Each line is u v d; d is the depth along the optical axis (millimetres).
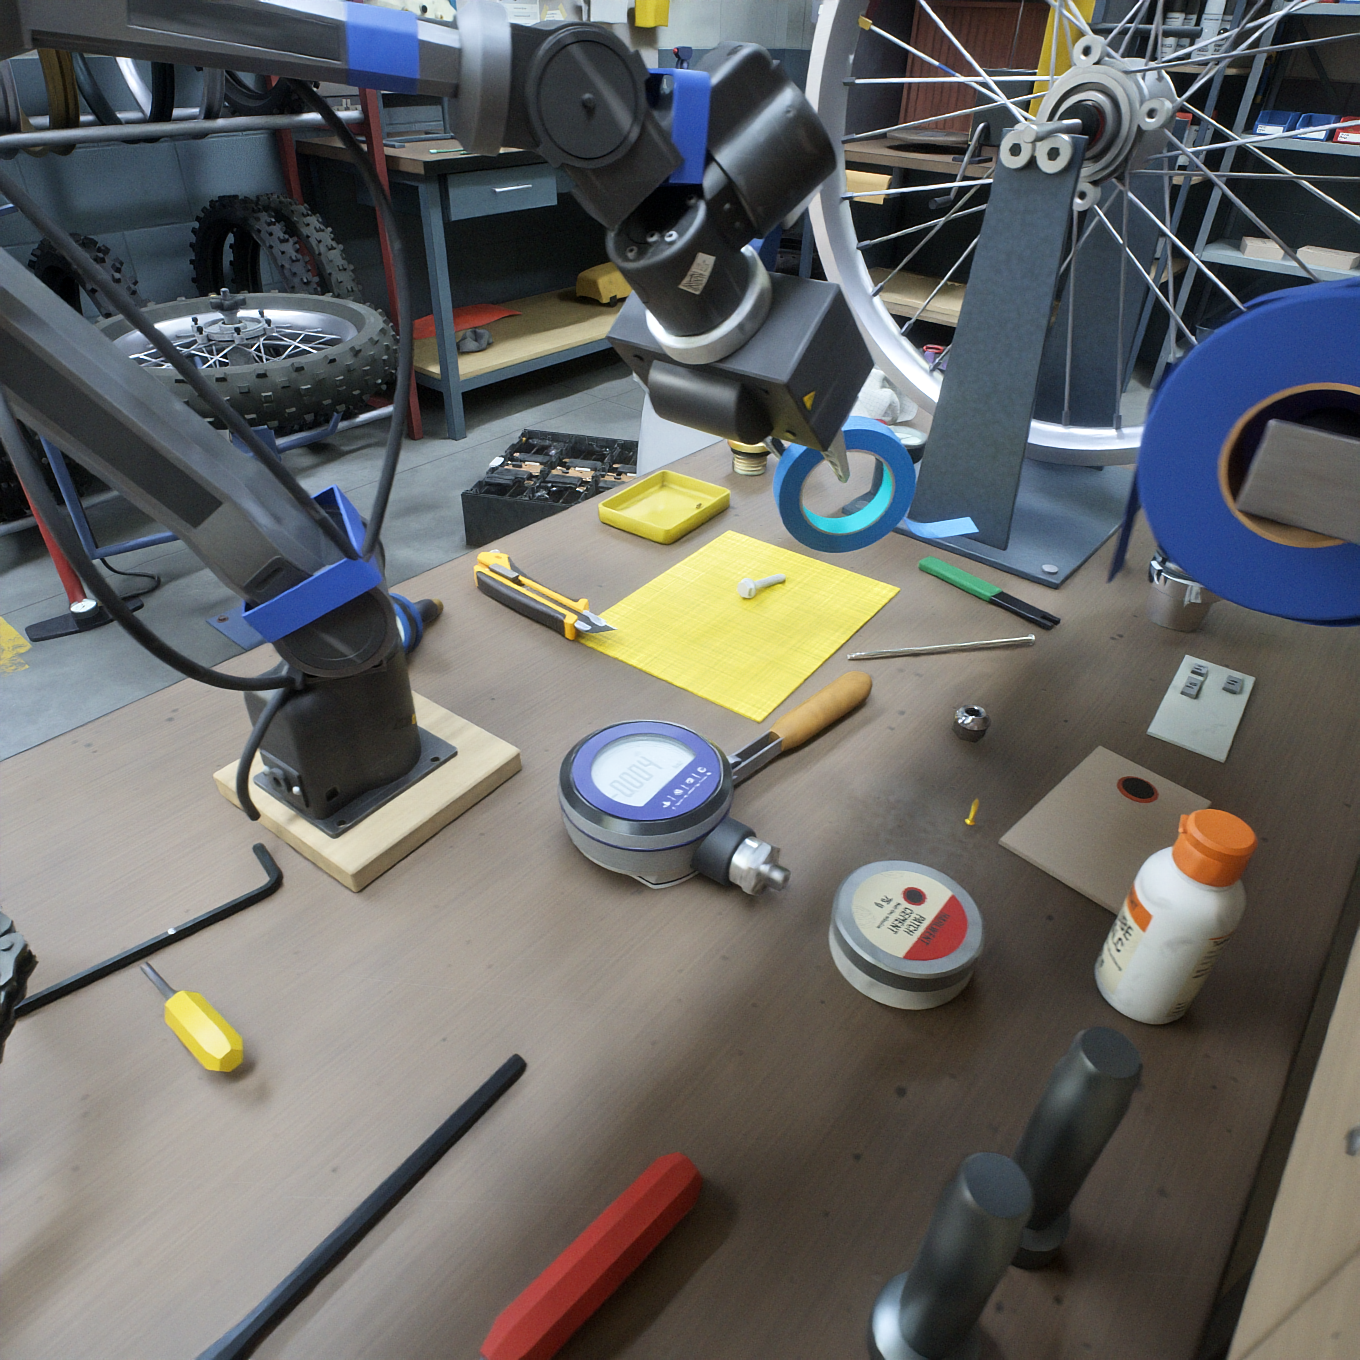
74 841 534
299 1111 407
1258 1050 443
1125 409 3704
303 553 446
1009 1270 362
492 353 3365
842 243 928
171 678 2084
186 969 465
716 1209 378
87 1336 336
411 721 548
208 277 2957
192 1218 370
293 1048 432
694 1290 354
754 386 484
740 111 412
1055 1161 325
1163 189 845
